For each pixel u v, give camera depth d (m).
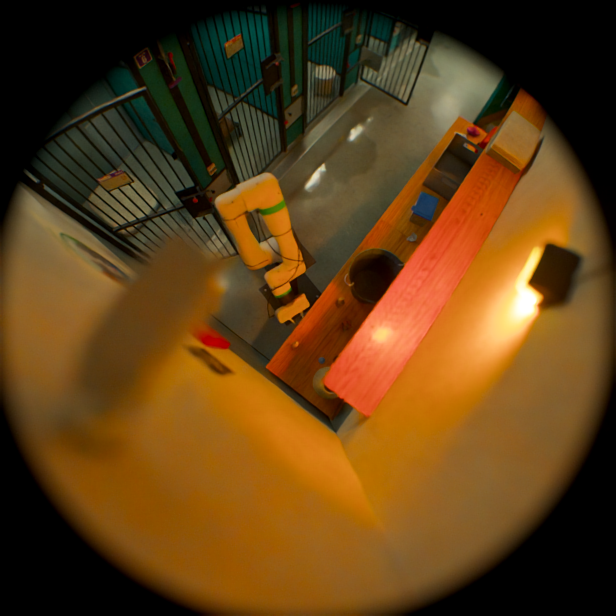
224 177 2.375
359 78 3.165
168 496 0.231
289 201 2.841
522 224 0.867
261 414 0.711
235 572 0.197
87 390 0.185
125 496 0.195
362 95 3.109
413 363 1.005
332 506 0.463
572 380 0.336
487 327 0.675
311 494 0.455
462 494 0.389
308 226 2.791
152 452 0.272
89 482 0.180
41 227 0.720
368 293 1.734
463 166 1.903
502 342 0.570
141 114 2.421
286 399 1.206
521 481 0.310
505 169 1.235
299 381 1.645
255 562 0.223
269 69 1.896
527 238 0.766
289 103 2.408
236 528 0.252
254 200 1.172
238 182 2.584
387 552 0.415
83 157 2.510
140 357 0.195
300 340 1.688
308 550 0.293
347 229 2.785
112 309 0.207
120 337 0.199
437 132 3.015
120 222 2.718
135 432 0.281
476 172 1.228
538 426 0.345
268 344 2.582
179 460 0.294
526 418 0.376
